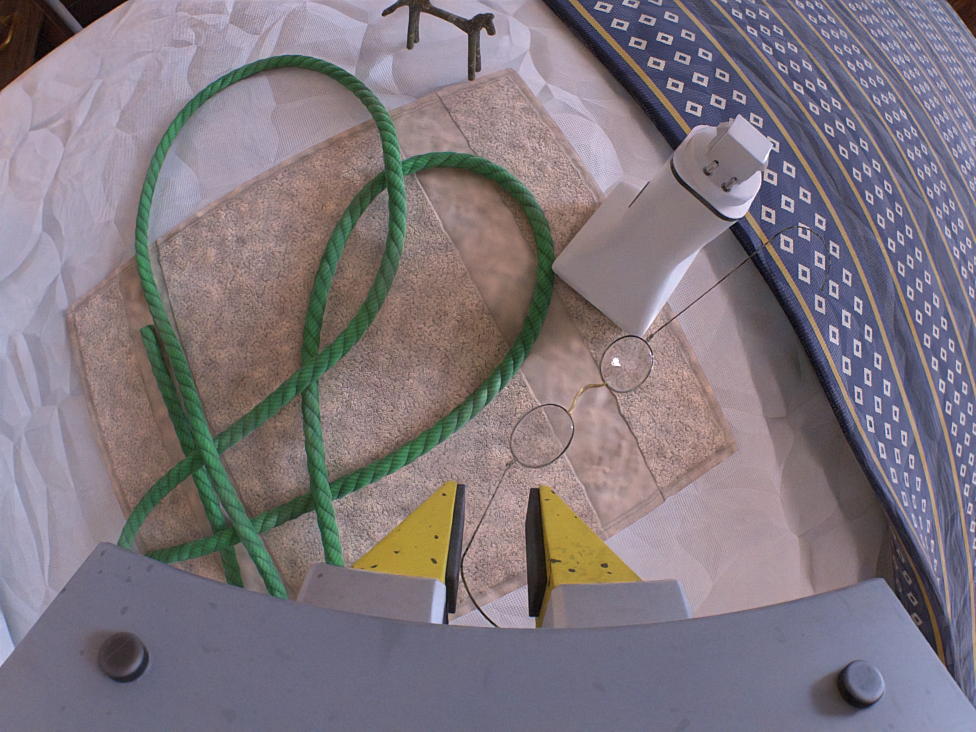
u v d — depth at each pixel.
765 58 0.274
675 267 0.189
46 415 0.210
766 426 0.237
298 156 0.241
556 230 0.242
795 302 0.223
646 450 0.227
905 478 0.212
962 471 0.231
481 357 0.229
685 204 0.143
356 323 0.217
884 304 0.246
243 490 0.212
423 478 0.219
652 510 0.223
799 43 0.285
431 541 0.078
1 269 0.221
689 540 0.225
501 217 0.241
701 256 0.250
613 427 0.228
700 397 0.233
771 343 0.245
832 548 0.228
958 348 0.249
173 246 0.228
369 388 0.224
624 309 0.213
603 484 0.223
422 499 0.217
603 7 0.268
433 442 0.213
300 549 0.209
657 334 0.237
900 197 0.266
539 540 0.084
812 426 0.239
